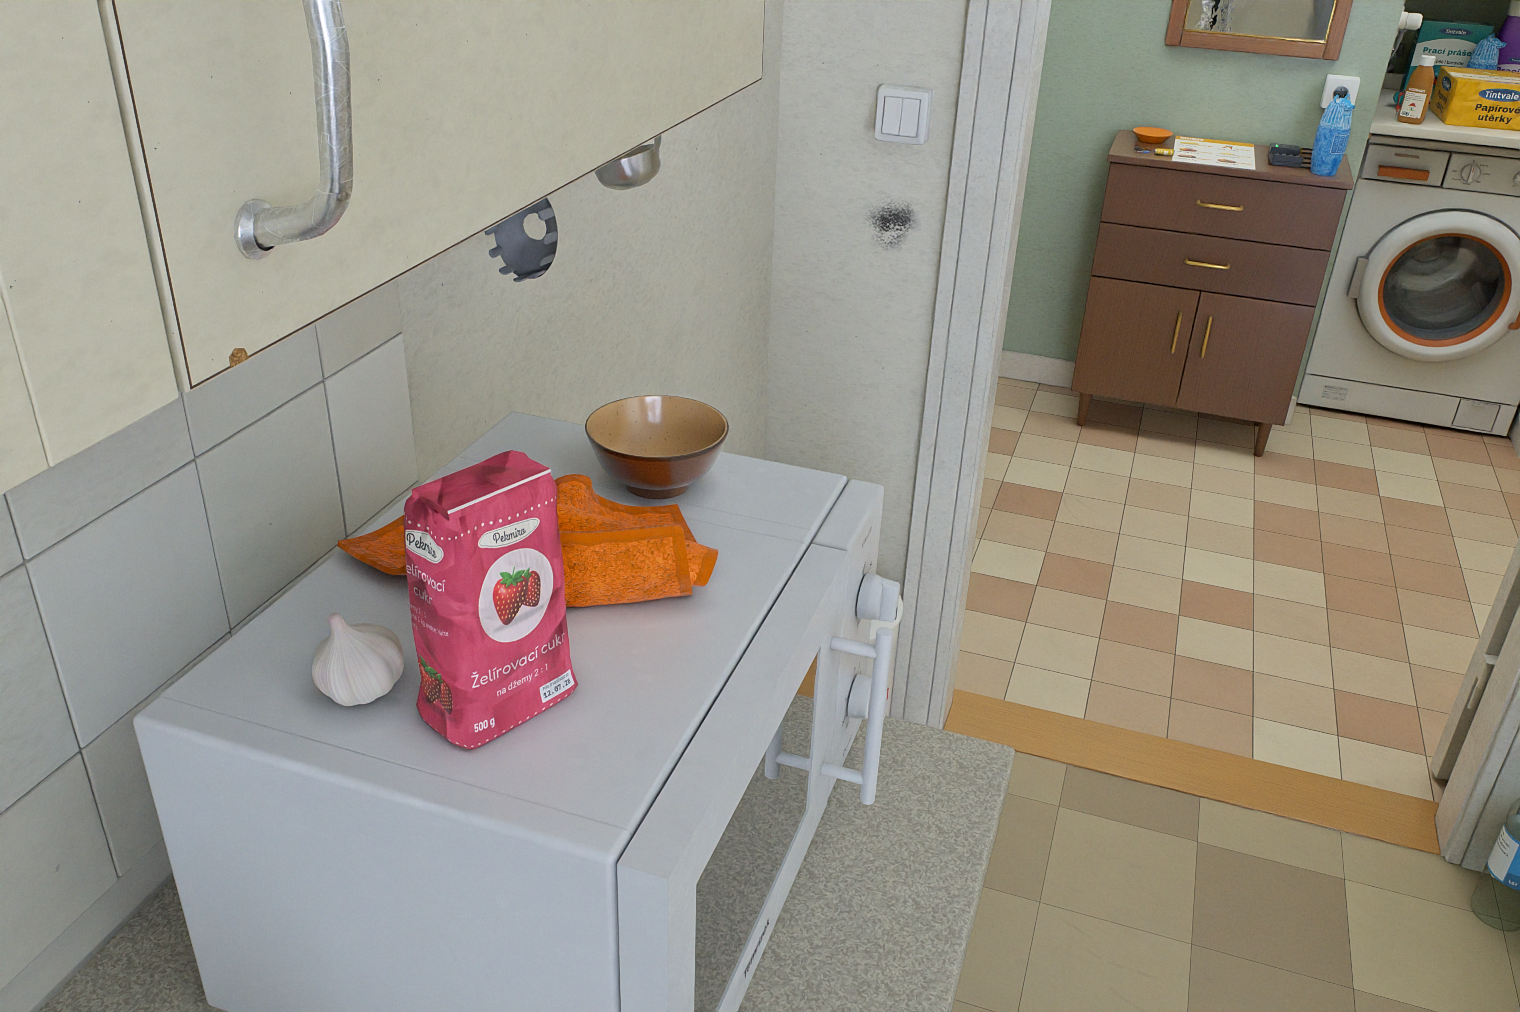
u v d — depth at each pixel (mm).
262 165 438
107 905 908
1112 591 3008
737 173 1924
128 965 887
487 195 584
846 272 2145
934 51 1932
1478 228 3530
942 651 2420
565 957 691
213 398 917
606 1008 700
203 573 943
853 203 2085
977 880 987
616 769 700
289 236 430
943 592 2355
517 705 721
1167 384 3613
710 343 1957
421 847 689
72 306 373
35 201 354
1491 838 2210
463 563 658
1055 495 3414
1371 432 3834
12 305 353
